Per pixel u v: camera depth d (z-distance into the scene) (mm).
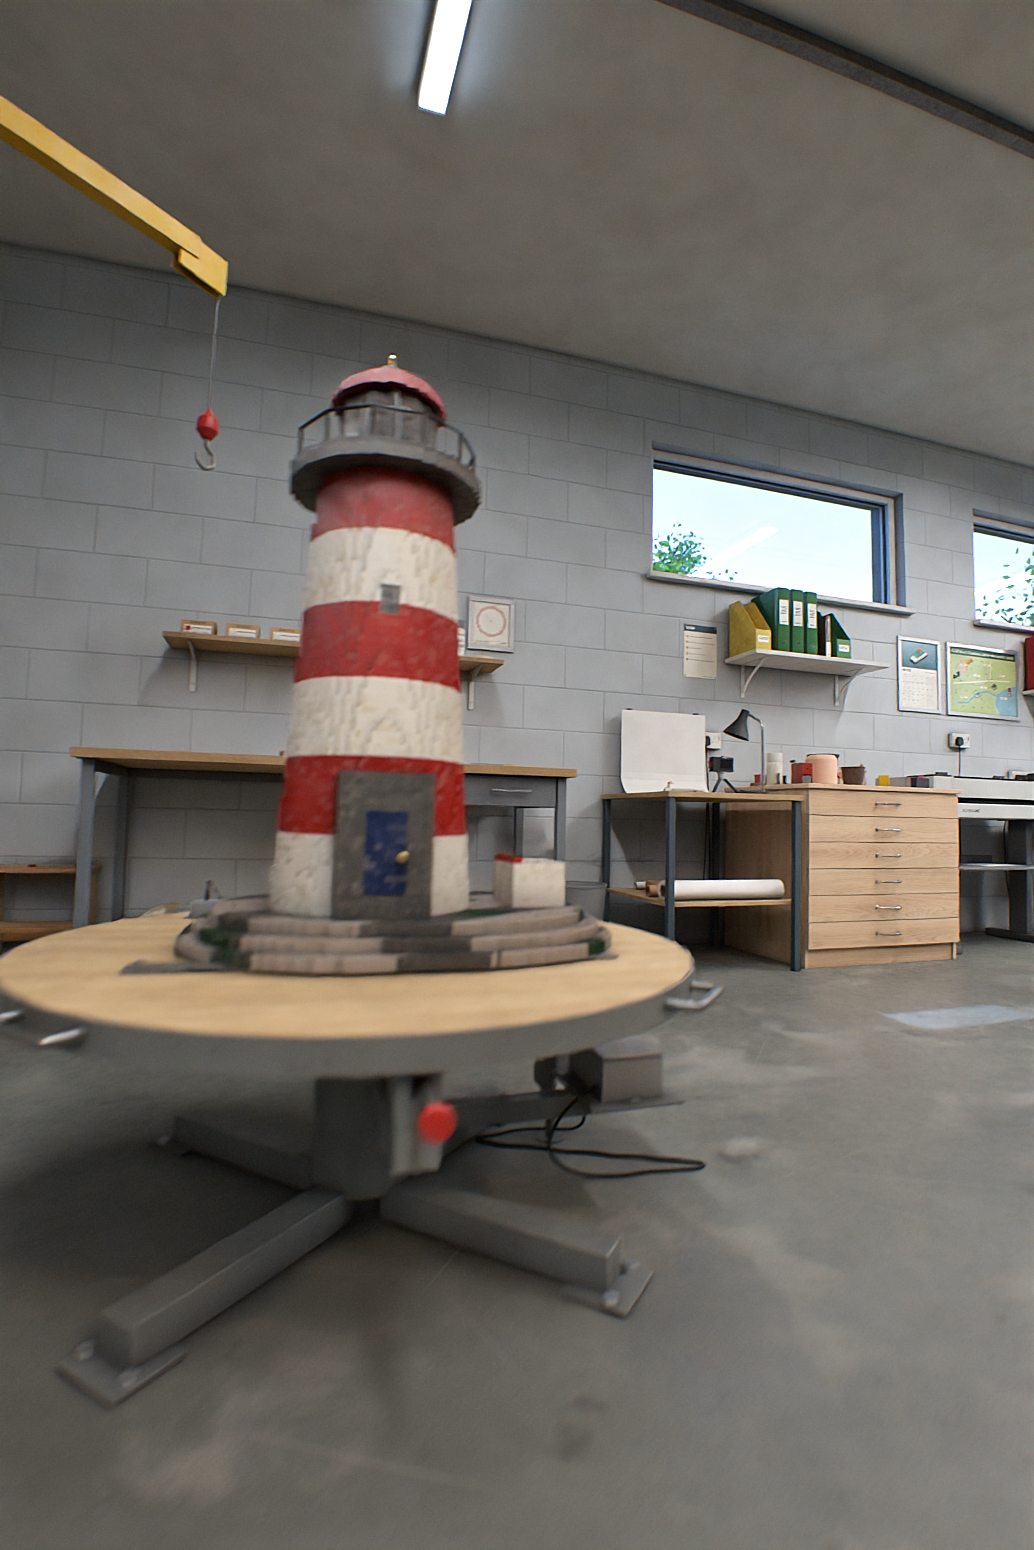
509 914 1178
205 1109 1460
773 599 3953
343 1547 625
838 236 3033
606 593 3919
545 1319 949
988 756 4678
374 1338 904
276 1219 1068
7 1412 752
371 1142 1163
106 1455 708
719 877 4032
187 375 3341
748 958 3574
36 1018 789
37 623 3105
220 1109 1607
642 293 3435
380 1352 879
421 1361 866
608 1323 943
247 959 987
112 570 3206
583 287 3406
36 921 2829
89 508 3190
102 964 1010
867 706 4401
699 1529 650
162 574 3267
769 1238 1148
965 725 4632
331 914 1100
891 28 2168
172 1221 1152
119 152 2680
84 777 2544
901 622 4518
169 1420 759
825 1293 1007
